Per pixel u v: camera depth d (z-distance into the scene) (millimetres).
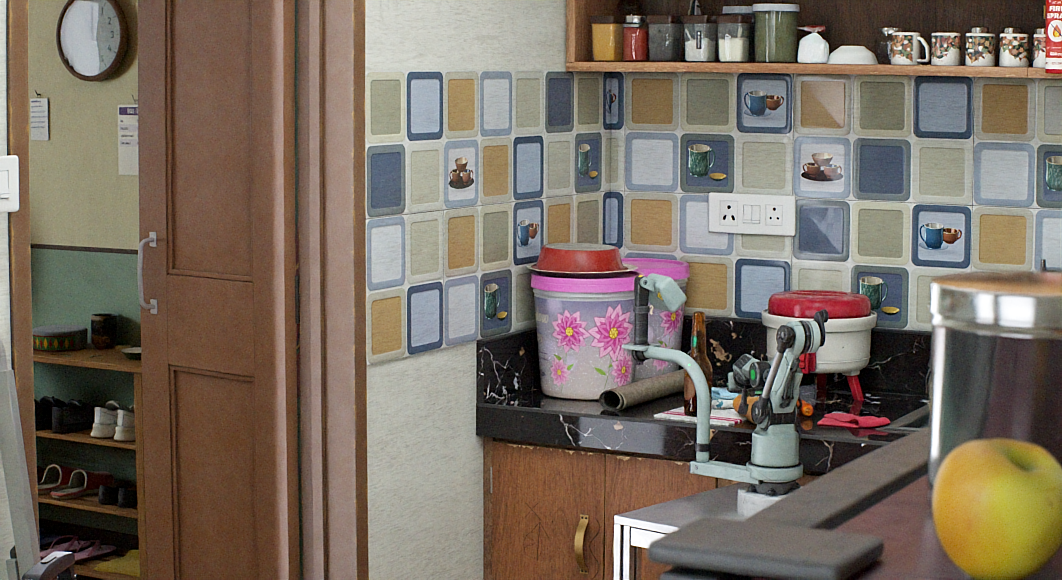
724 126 4837
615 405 4429
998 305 1035
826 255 4735
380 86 4062
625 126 4973
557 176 4755
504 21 4503
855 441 4037
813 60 4477
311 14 3991
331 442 4080
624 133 4976
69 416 5695
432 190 4261
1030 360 1030
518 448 4469
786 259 4790
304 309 4082
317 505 4098
